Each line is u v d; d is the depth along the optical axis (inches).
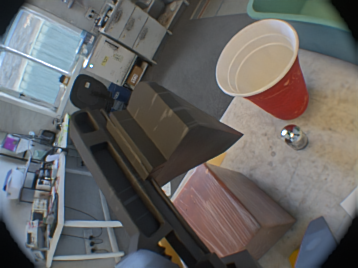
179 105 2.38
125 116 2.75
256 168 8.90
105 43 78.96
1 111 82.79
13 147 76.61
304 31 6.68
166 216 2.28
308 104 7.83
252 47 7.11
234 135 3.77
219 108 50.25
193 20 77.21
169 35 90.67
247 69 7.80
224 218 5.62
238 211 5.33
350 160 5.94
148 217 2.34
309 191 6.80
